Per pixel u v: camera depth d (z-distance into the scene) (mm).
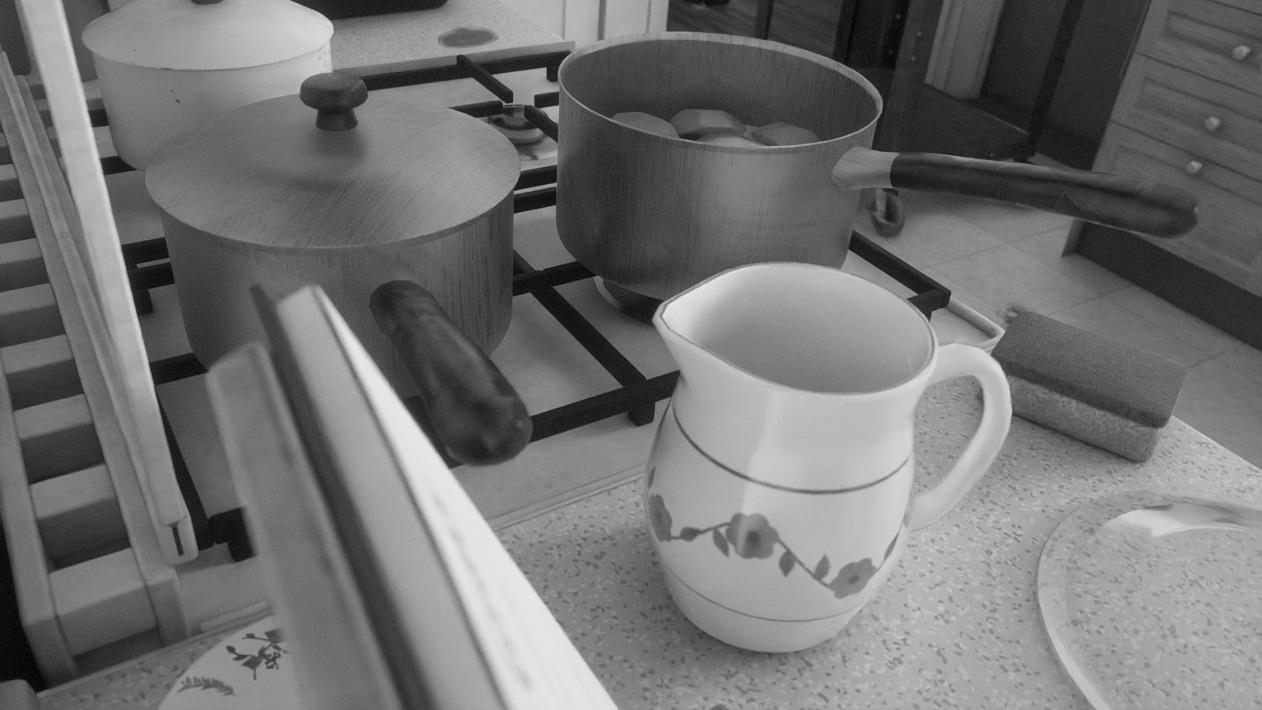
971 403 577
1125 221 480
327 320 196
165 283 622
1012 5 3527
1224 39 2236
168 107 659
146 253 641
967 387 590
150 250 641
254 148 482
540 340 629
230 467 515
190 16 672
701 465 375
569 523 475
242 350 185
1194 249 2411
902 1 3248
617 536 470
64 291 552
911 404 359
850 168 572
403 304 404
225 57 652
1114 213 481
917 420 560
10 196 665
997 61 3636
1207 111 2307
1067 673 414
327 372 183
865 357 417
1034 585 463
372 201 462
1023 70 3555
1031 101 3559
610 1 2767
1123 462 542
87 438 471
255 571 459
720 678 408
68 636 384
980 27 3564
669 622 430
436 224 466
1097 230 2684
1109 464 540
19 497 422
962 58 3599
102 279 323
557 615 429
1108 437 544
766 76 712
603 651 415
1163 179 2435
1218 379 2291
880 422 352
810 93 697
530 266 650
